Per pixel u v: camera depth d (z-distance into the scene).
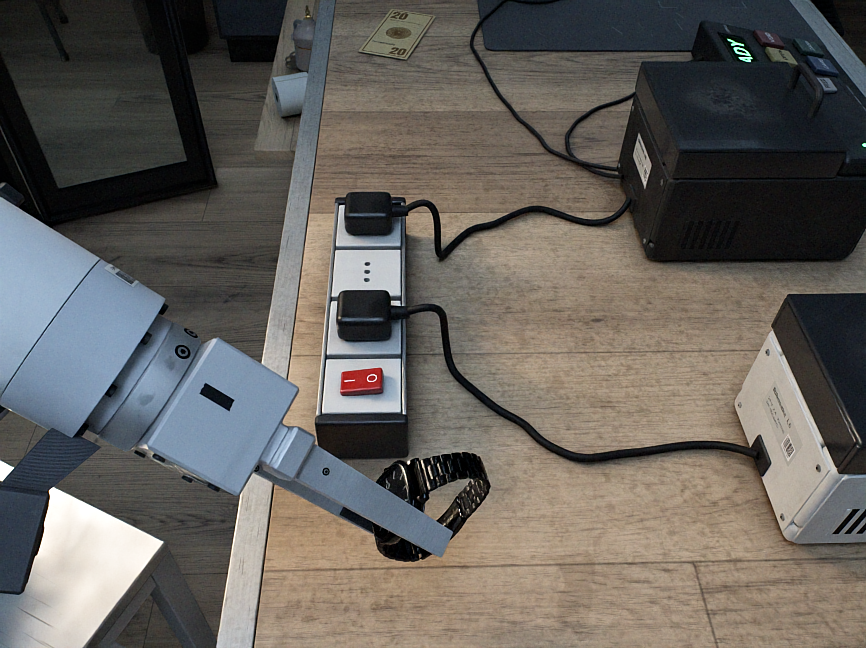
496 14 1.021
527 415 0.571
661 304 0.655
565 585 0.481
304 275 0.671
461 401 0.579
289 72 1.451
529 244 0.705
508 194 0.756
